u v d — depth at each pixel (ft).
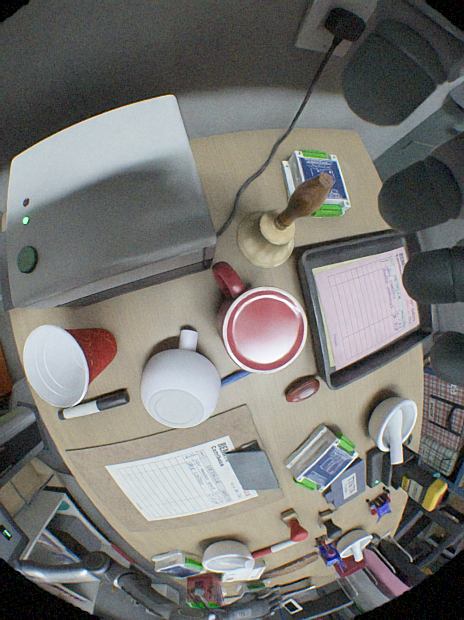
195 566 0.720
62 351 0.693
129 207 0.464
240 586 0.788
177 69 0.534
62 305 0.631
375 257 1.020
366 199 1.057
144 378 0.723
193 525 0.842
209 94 0.700
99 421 0.845
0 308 3.054
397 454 0.757
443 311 3.984
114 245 0.457
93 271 0.450
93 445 0.831
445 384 2.960
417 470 0.687
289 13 0.325
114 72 0.454
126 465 0.831
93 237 0.452
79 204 0.450
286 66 0.592
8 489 1.742
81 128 0.456
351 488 0.918
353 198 1.045
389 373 1.025
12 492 1.785
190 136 0.948
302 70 0.614
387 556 0.686
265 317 0.636
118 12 0.226
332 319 0.972
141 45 0.386
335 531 0.754
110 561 0.747
